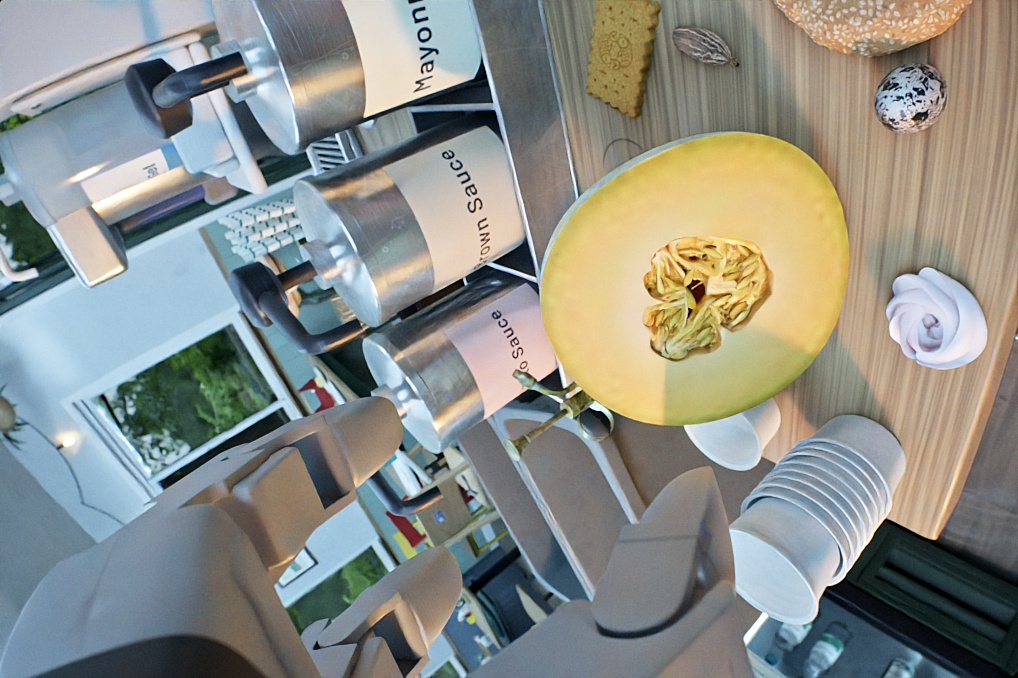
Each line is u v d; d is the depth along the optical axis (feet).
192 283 10.096
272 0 0.815
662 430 2.344
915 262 0.774
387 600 0.505
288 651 0.250
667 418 0.946
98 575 0.225
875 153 0.739
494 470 3.838
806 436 1.132
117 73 1.124
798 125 0.808
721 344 0.883
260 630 0.229
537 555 3.974
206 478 0.379
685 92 0.932
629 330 0.858
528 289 1.427
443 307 1.388
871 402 0.961
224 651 0.178
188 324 10.284
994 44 0.550
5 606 6.011
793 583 0.927
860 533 0.855
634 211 0.768
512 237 1.281
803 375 1.057
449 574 0.582
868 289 0.858
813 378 1.041
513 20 1.034
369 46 0.919
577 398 1.210
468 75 1.128
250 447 0.440
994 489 3.792
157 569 0.222
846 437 0.948
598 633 0.256
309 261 1.140
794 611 0.875
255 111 1.071
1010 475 3.634
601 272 0.809
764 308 0.855
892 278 0.816
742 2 0.767
